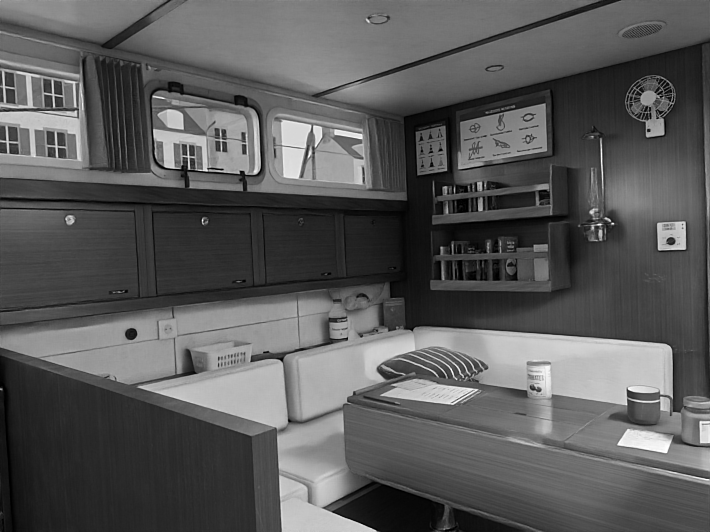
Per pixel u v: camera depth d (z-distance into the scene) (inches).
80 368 79.92
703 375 88.80
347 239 114.50
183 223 87.16
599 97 97.27
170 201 83.47
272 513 29.76
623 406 64.74
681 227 89.00
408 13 70.70
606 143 96.90
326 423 94.59
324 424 94.19
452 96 111.01
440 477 63.68
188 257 87.76
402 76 96.59
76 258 75.37
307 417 95.03
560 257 98.96
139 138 76.49
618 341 94.14
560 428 58.14
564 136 101.80
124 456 39.34
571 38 82.04
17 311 69.67
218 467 31.13
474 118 113.07
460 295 118.73
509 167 109.49
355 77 95.97
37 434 51.87
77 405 44.79
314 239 107.69
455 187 112.04
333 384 100.03
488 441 59.17
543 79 102.16
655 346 89.79
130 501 39.08
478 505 60.44
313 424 94.64
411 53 85.34
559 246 98.70
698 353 89.10
